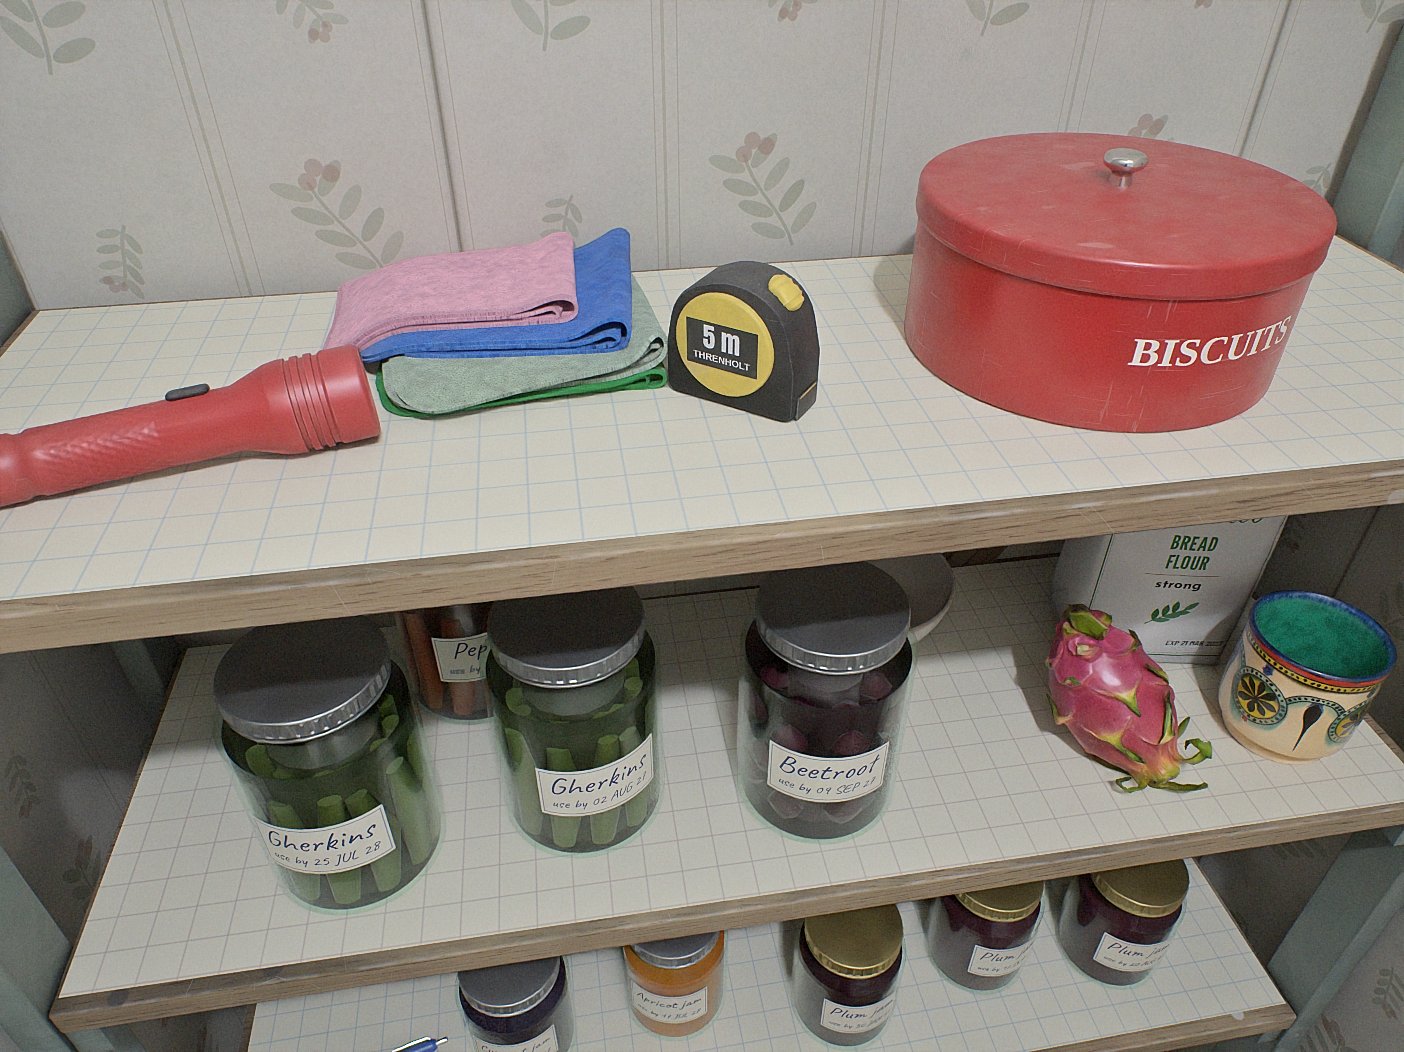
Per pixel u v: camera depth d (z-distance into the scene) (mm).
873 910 759
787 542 417
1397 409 497
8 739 603
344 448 467
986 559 839
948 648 757
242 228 598
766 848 615
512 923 575
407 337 505
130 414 428
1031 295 456
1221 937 867
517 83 576
